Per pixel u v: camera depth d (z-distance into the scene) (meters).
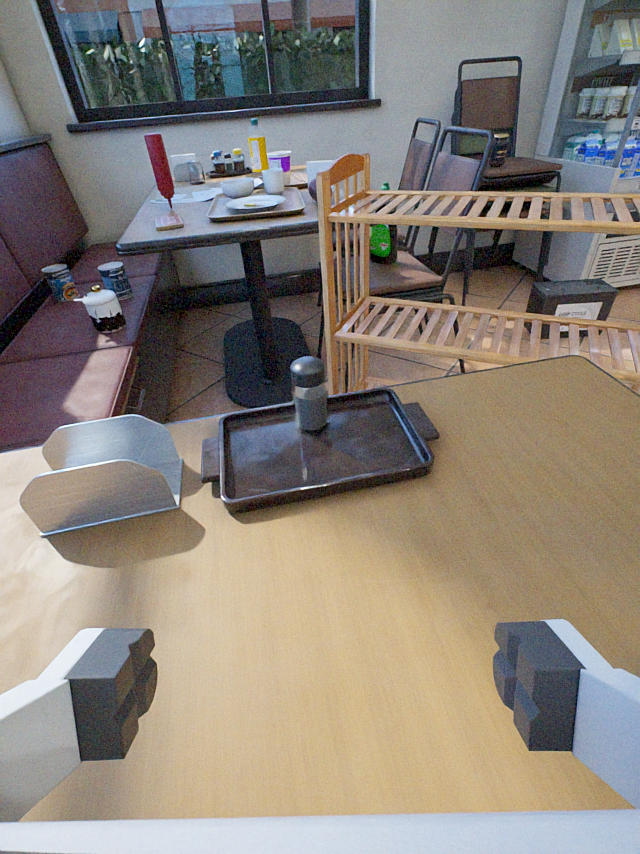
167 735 0.243
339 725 0.242
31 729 0.070
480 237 2.733
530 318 0.981
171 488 0.394
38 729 0.071
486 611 0.288
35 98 1.905
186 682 0.264
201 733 0.243
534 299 2.025
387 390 0.475
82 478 0.335
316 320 2.372
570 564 0.311
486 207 2.113
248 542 0.344
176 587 0.317
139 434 0.395
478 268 2.843
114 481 0.344
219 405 1.776
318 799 0.217
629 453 0.397
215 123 2.093
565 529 0.335
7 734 0.067
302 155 2.252
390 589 0.305
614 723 0.072
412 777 0.221
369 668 0.264
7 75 1.837
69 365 1.202
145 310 1.513
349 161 0.857
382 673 0.262
